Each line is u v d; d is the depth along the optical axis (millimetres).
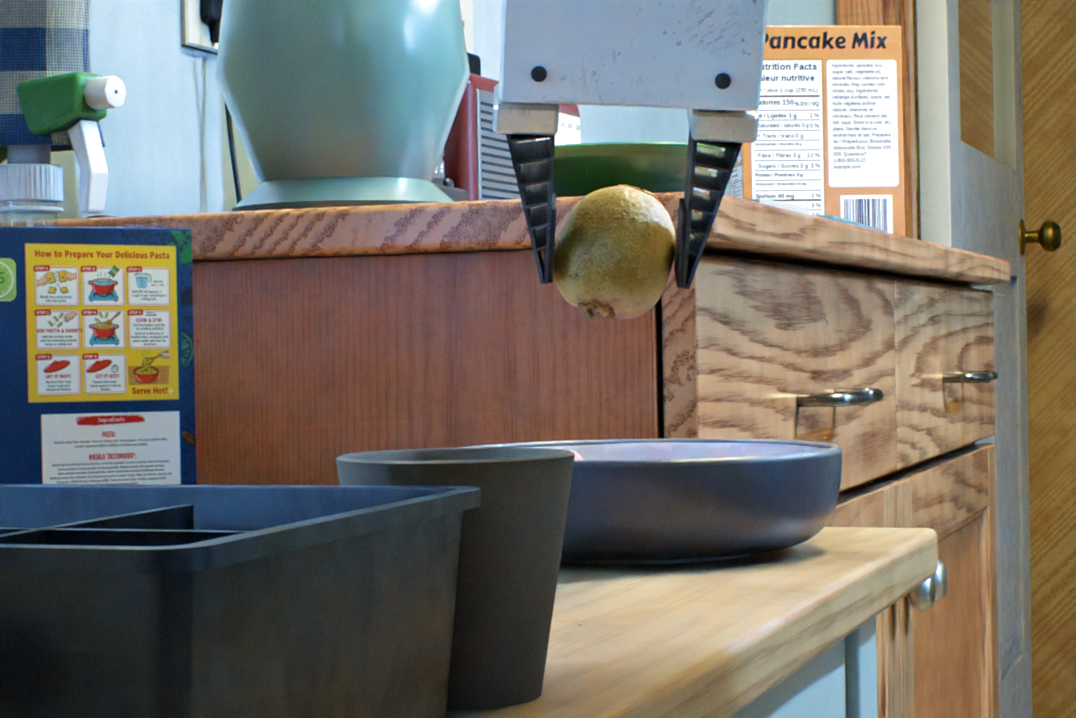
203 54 1446
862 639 913
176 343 735
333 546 412
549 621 521
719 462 793
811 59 1914
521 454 549
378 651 438
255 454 1123
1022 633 3559
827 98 1915
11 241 704
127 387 725
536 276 1068
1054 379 3779
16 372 704
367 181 1173
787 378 1226
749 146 1908
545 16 784
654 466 789
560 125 1698
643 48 789
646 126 2441
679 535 795
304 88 1157
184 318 736
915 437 1638
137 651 356
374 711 438
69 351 714
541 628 516
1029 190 3790
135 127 1359
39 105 1038
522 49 789
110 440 722
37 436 708
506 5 782
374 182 1174
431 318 1087
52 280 711
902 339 1590
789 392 1230
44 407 709
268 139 1180
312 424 1111
